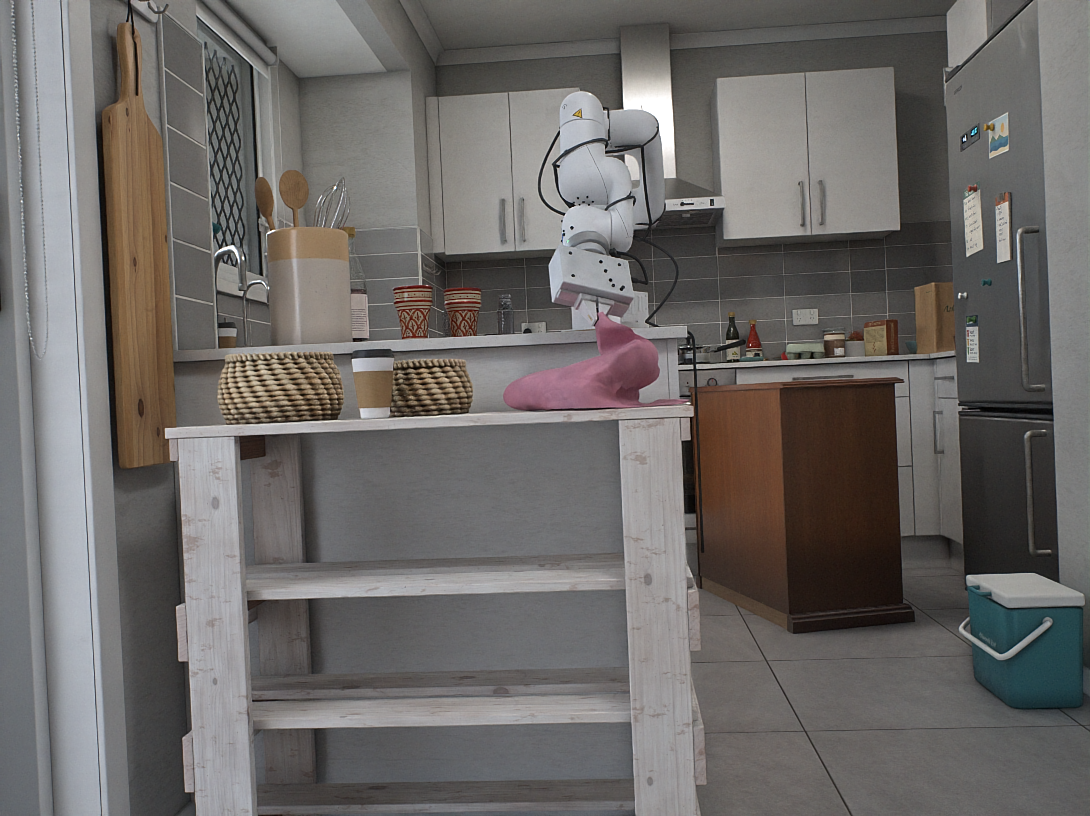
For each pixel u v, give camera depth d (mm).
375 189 4242
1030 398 2755
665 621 1457
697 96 4750
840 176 4395
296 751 1793
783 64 4719
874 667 2734
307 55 3993
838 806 1839
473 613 1800
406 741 1813
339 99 4247
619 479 1777
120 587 1626
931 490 4116
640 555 1458
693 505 4187
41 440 1534
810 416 3182
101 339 1577
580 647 1787
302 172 4252
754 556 3420
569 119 1753
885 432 3237
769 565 3305
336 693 1679
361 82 4239
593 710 1504
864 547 3223
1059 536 2561
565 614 1788
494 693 1659
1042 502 2705
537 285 4812
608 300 1627
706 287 4754
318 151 4257
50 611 1537
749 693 2549
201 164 2002
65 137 1523
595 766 1788
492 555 1796
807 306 4721
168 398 1755
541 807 1660
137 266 1663
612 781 1735
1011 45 2779
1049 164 2526
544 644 1791
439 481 1800
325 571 1680
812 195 4405
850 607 3213
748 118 4420
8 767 1510
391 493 1807
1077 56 2350
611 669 1725
